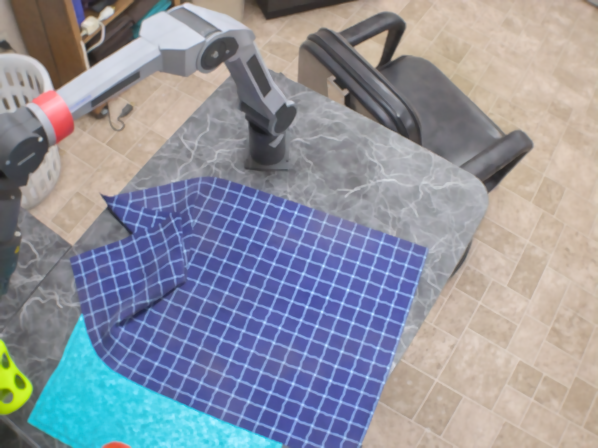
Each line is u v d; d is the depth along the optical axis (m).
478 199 1.144
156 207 1.114
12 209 0.678
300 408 0.948
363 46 2.629
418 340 2.009
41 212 2.195
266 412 0.942
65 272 1.048
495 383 1.940
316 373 0.977
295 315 1.025
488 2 2.823
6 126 0.633
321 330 1.014
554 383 1.939
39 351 0.977
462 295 2.089
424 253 1.086
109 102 2.448
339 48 1.439
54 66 2.246
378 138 1.203
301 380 0.968
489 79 2.569
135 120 2.405
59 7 1.895
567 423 1.871
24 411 0.925
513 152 1.564
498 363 1.974
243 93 1.005
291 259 1.073
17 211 0.690
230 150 1.179
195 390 0.955
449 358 1.981
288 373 0.973
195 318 1.012
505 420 1.880
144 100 2.454
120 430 0.918
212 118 1.215
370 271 1.067
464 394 1.922
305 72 1.562
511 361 1.977
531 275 2.130
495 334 2.023
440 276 1.067
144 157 2.321
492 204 2.266
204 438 0.919
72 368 0.962
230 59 0.829
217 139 1.191
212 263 1.065
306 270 1.064
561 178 2.336
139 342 0.989
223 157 1.171
